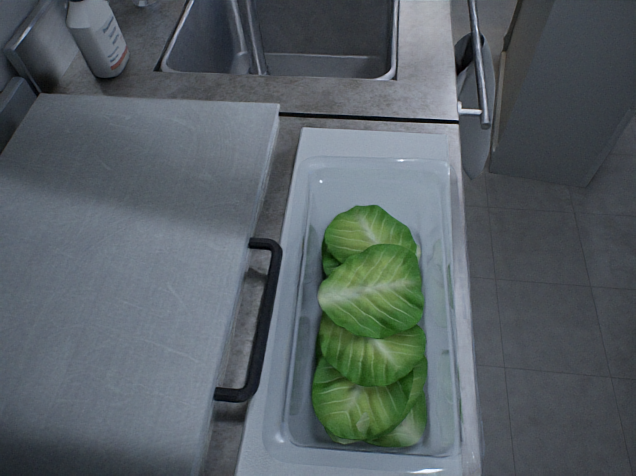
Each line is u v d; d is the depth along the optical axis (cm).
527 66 157.2
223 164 63.2
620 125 151.8
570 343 145.3
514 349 145.0
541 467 127.0
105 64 80.4
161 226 58.0
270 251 62.1
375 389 46.4
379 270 49.6
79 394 47.1
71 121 69.2
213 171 62.6
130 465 43.3
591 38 132.0
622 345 144.3
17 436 45.1
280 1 113.9
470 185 180.8
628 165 182.9
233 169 62.7
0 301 53.3
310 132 71.0
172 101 70.6
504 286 156.9
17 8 77.3
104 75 82.2
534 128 161.6
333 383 47.0
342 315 47.7
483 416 134.7
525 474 126.3
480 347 145.8
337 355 47.4
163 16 93.2
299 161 67.9
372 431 44.1
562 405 135.5
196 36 99.6
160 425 45.2
